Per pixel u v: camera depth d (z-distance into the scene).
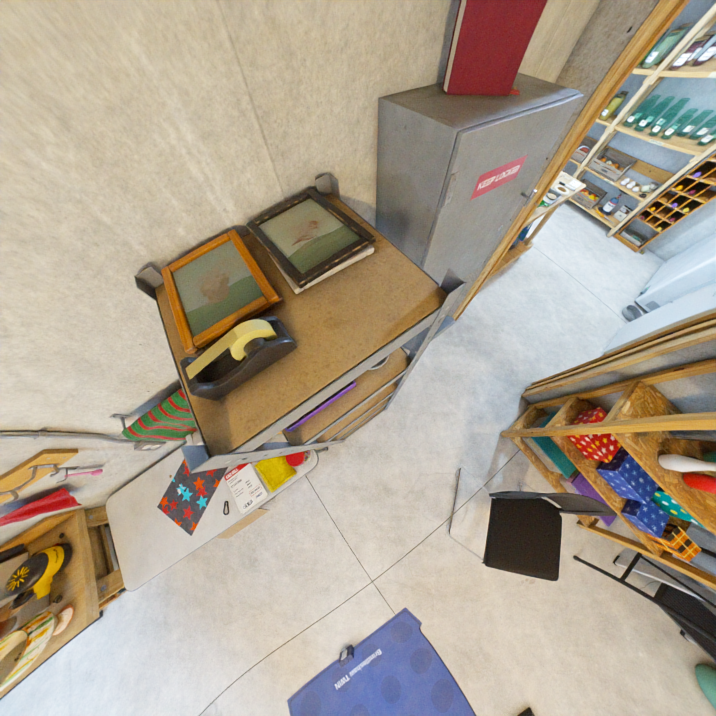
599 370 1.046
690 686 1.023
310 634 1.178
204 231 0.407
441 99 0.377
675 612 0.826
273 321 0.319
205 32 0.217
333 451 1.625
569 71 0.562
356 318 0.348
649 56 1.527
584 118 0.594
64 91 0.196
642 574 1.180
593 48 0.512
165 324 0.364
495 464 1.529
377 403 0.975
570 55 0.544
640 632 1.085
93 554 0.824
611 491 0.997
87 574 0.732
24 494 0.577
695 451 0.725
